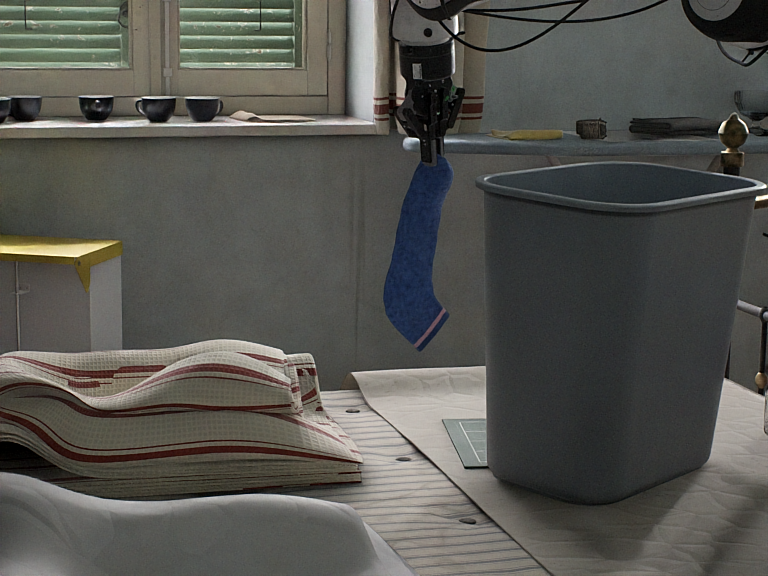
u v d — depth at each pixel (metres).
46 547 1.589
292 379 2.281
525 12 4.033
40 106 3.879
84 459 1.965
